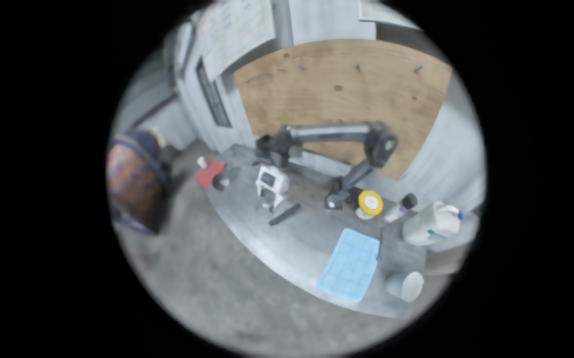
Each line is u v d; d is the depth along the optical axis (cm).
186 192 174.8
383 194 61.5
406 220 33.9
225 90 74.8
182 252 84.9
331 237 40.6
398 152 29.3
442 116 14.2
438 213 16.0
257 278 79.5
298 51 23.2
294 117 47.2
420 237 21.6
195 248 95.1
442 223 13.0
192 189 179.9
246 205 55.4
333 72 24.6
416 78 10.6
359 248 34.6
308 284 27.7
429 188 34.0
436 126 18.5
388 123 25.9
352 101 28.7
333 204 46.3
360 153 40.8
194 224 122.9
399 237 32.3
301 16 11.9
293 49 23.1
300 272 31.6
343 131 21.6
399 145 27.6
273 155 32.7
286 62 28.3
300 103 40.2
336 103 32.5
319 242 39.8
